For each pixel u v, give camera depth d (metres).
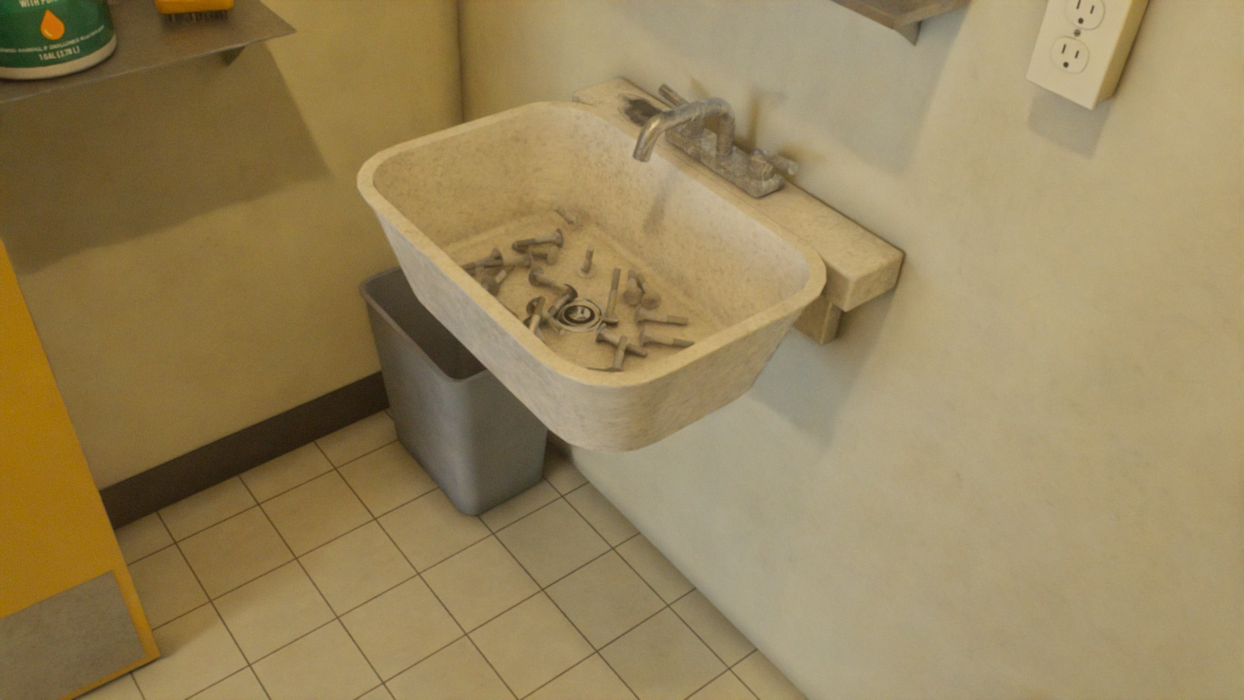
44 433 1.368
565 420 1.113
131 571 1.849
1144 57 0.911
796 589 1.633
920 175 1.148
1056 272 1.059
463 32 1.798
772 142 1.308
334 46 1.679
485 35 1.746
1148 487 1.068
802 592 1.623
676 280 1.354
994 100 1.042
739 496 1.661
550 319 1.272
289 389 1.997
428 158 1.340
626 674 1.742
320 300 1.930
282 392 1.990
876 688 1.564
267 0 1.572
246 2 1.466
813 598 1.606
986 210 1.097
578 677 1.734
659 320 1.298
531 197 1.454
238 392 1.926
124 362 1.748
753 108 1.313
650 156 1.224
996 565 1.276
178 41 1.367
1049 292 1.074
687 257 1.331
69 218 1.562
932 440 1.283
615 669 1.748
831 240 1.212
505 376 1.194
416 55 1.781
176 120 1.584
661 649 1.781
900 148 1.155
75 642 1.589
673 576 1.896
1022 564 1.242
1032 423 1.153
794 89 1.246
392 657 1.745
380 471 2.050
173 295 1.738
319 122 1.735
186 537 1.910
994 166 1.070
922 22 1.073
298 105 1.695
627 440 1.126
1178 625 1.101
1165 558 1.083
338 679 1.710
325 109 1.729
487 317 1.118
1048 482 1.166
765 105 1.294
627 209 1.398
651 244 1.376
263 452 2.035
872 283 1.191
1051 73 0.944
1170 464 1.038
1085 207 1.007
